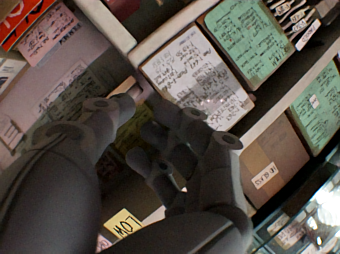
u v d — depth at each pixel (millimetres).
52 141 58
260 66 296
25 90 496
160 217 309
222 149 94
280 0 290
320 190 311
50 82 503
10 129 504
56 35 345
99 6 255
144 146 562
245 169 343
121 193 480
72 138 65
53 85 502
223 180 75
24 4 249
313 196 310
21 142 515
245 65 293
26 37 336
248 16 281
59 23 342
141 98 542
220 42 282
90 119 86
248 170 344
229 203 66
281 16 310
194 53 281
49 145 53
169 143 134
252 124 310
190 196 102
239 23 282
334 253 420
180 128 122
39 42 342
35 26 335
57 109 514
